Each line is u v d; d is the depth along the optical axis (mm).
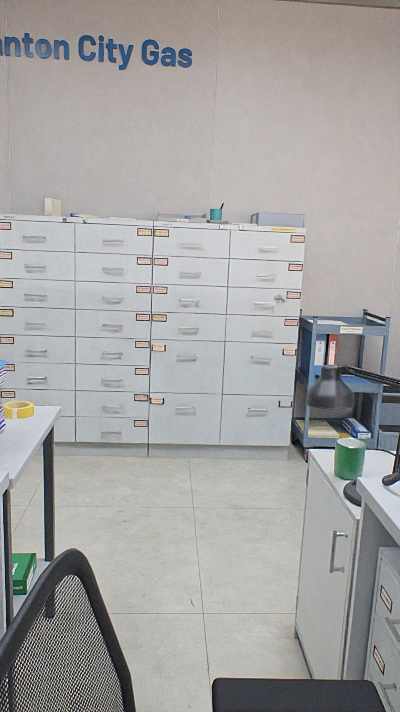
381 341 3699
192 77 3309
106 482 2978
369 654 1285
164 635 1833
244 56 3303
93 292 3117
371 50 3339
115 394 3240
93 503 2733
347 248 3564
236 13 3255
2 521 1206
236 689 783
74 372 3200
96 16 3214
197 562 2263
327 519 1515
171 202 3443
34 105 3287
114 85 3292
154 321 3170
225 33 3273
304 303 3618
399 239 3573
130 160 3380
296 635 1841
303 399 3746
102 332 3164
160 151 3380
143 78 3294
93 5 3202
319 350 3303
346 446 1490
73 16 3207
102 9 3209
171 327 3182
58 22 3208
